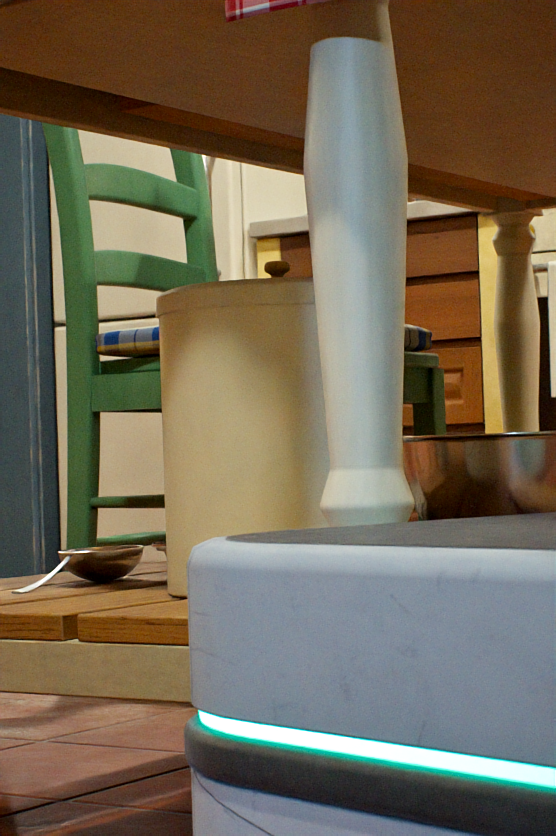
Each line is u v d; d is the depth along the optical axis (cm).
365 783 76.1
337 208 116.1
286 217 467.9
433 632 73.3
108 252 260.3
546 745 68.6
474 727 71.6
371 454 116.4
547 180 241.5
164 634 125.6
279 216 465.2
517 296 270.4
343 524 116.6
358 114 115.9
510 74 172.7
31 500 484.0
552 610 68.2
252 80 171.5
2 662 134.1
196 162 281.7
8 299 488.4
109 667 128.4
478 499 168.6
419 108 188.2
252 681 82.7
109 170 263.6
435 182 255.1
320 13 117.7
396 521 116.7
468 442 167.7
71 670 130.4
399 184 117.1
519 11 148.1
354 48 116.4
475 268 418.5
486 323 416.9
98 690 129.0
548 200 267.3
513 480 166.9
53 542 487.6
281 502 137.3
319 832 79.0
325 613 78.6
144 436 463.1
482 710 71.2
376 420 116.4
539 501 167.4
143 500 246.4
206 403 139.3
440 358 423.8
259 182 458.2
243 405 137.8
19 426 486.3
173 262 275.2
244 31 151.8
